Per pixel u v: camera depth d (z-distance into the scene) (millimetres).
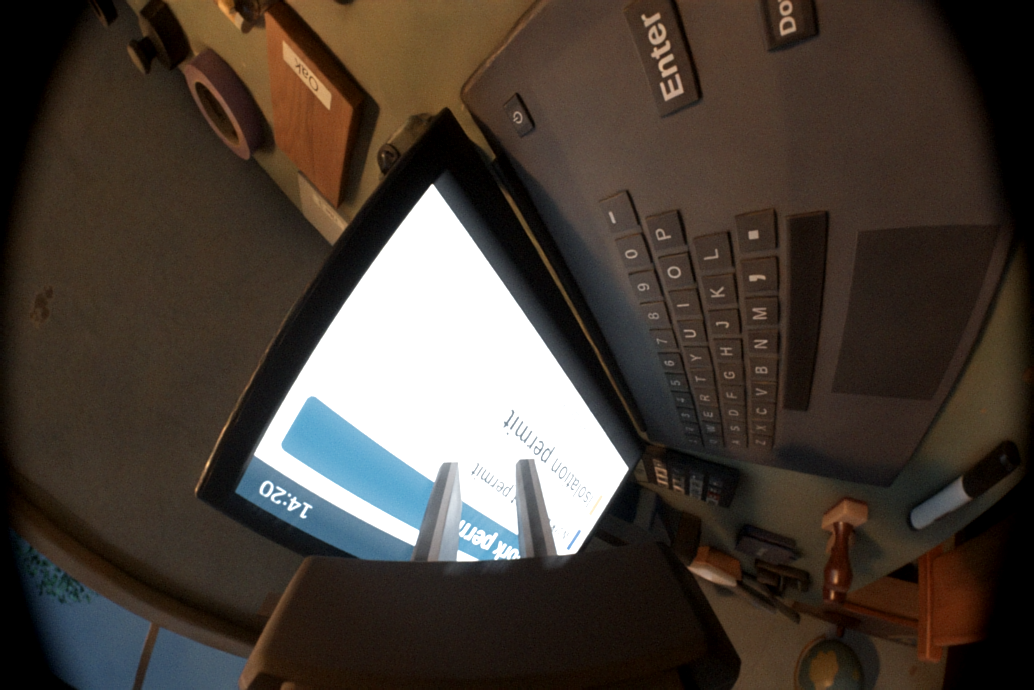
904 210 63
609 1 79
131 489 258
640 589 54
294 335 125
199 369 329
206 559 332
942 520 137
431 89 154
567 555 63
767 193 95
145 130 238
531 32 99
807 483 231
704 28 71
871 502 189
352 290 133
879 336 96
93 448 220
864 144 62
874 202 69
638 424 287
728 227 115
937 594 157
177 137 272
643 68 89
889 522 188
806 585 402
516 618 51
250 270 371
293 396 130
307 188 303
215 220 328
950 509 110
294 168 299
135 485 263
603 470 279
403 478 172
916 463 131
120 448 249
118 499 244
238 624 360
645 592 54
